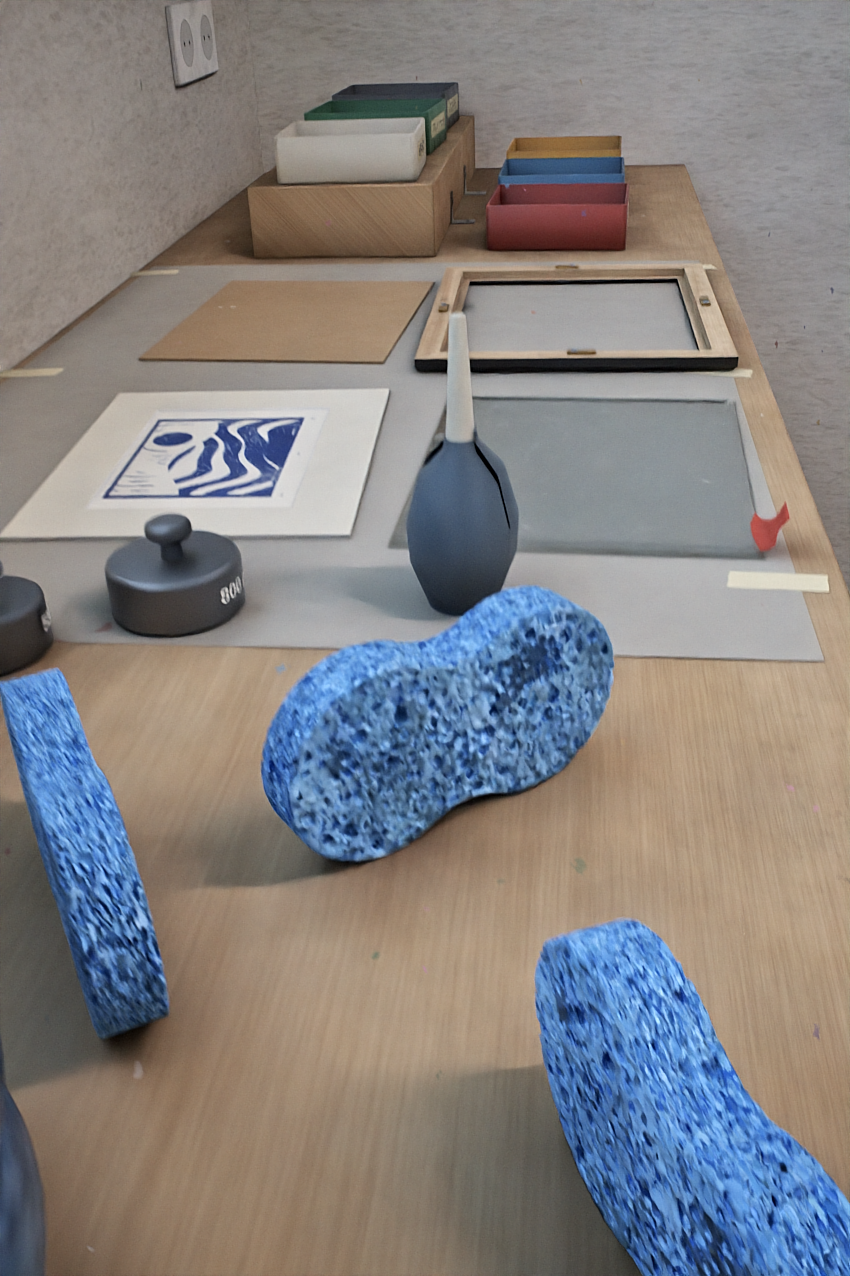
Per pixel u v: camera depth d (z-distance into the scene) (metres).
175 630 0.623
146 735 0.551
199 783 0.518
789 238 1.811
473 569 0.610
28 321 1.075
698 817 0.486
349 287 1.218
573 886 0.454
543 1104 0.371
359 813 0.456
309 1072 0.384
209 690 0.581
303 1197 0.346
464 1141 0.360
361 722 0.439
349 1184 0.350
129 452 0.850
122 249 1.290
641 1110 0.292
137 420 0.902
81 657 0.613
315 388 0.960
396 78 1.764
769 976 0.412
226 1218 0.342
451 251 1.349
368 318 1.118
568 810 0.493
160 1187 0.351
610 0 1.684
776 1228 0.245
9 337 1.040
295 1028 0.400
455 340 0.578
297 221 1.327
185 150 1.486
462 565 0.609
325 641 0.616
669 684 0.571
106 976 0.359
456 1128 0.364
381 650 0.447
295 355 1.028
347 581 0.673
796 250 1.819
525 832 0.482
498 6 1.703
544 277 1.210
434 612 0.639
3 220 1.024
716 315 1.047
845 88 1.705
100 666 0.604
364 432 0.863
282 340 1.068
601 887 0.453
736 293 1.859
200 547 0.647
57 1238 0.338
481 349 1.032
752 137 1.749
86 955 0.355
